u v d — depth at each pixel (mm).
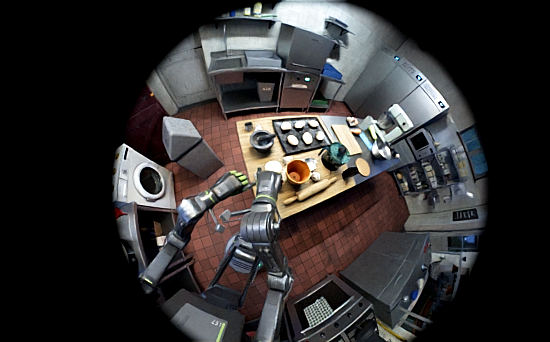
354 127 1031
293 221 1440
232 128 1505
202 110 1395
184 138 602
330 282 1111
